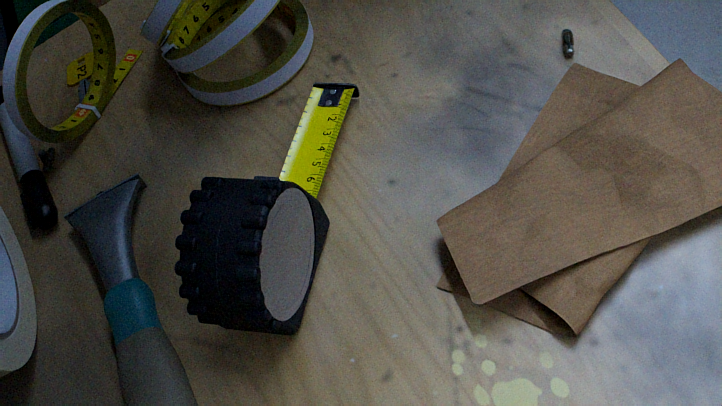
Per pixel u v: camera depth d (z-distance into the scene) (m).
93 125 0.444
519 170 0.414
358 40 0.467
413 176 0.433
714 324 0.408
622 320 0.407
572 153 0.423
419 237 0.420
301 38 0.450
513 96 0.453
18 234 0.417
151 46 0.466
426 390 0.392
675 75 0.427
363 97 0.451
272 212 0.349
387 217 0.424
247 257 0.341
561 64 0.462
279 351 0.396
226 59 0.461
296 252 0.382
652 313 0.409
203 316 0.368
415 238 0.420
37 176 0.415
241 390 0.389
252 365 0.393
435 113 0.448
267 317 0.358
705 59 1.604
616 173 0.419
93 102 0.439
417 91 0.453
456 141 0.441
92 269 0.410
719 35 1.629
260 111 0.447
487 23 0.472
